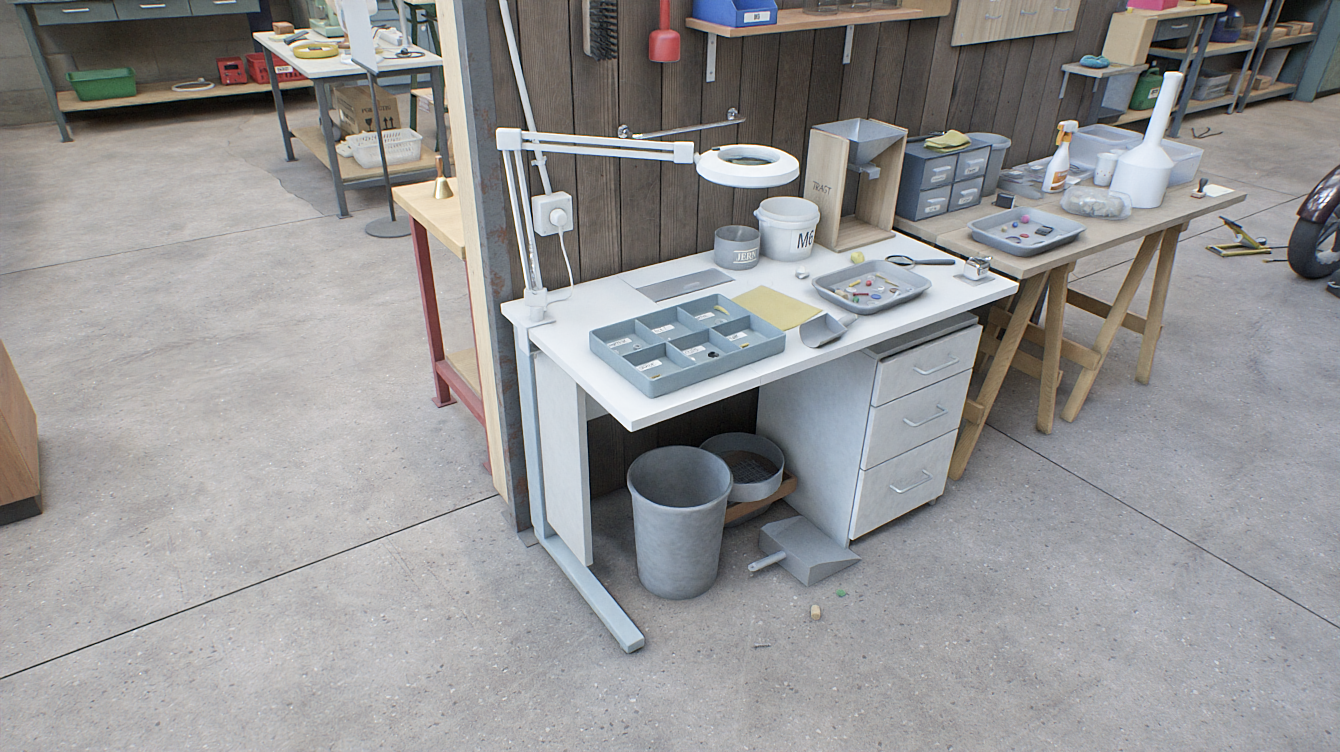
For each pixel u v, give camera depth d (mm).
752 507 2385
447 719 1887
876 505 2324
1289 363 3337
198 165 5271
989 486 2636
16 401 2506
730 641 2090
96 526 2412
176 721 1871
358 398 3010
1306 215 3763
